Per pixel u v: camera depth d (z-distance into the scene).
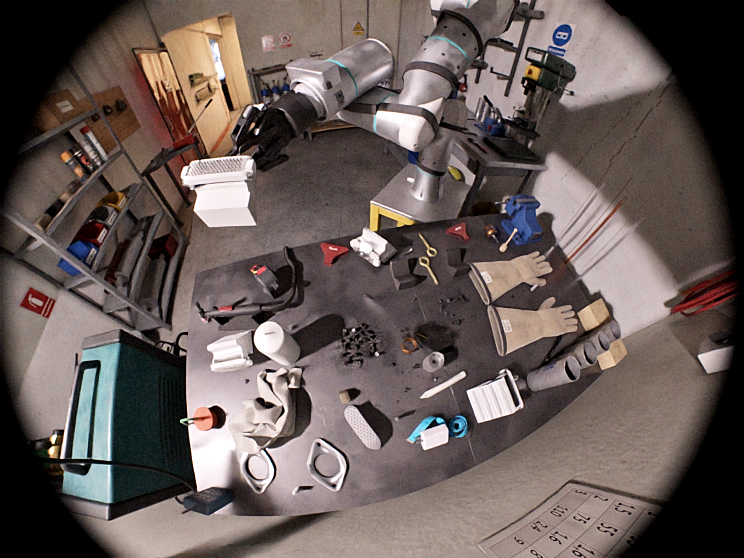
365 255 0.614
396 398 0.479
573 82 0.662
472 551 0.166
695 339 0.241
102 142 0.882
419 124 0.322
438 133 0.664
